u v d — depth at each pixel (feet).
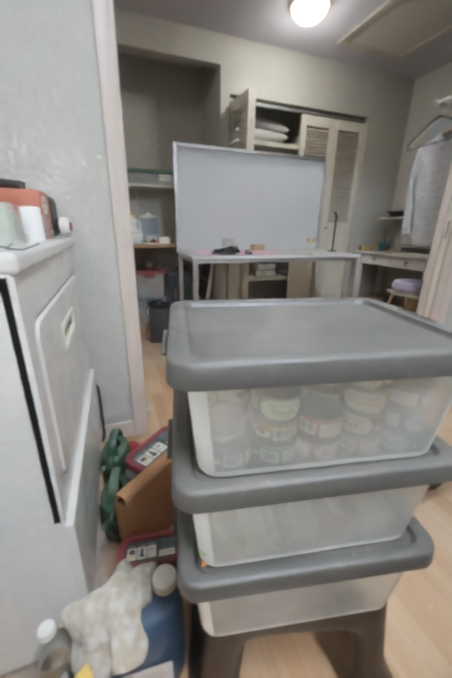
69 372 2.508
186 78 9.786
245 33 8.019
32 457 1.730
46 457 1.758
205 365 1.034
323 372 1.108
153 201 10.603
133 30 7.419
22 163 3.302
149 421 5.162
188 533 1.653
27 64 3.069
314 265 9.800
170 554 2.624
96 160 3.516
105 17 3.128
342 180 10.693
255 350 1.233
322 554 1.590
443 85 9.464
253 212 8.737
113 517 2.981
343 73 9.421
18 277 1.499
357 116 10.095
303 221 9.327
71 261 3.326
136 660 1.847
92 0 3.044
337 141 10.225
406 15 7.222
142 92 9.515
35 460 1.742
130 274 4.011
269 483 1.272
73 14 3.067
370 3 6.888
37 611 2.090
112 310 4.111
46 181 3.422
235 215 8.598
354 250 11.668
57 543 1.970
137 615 1.931
